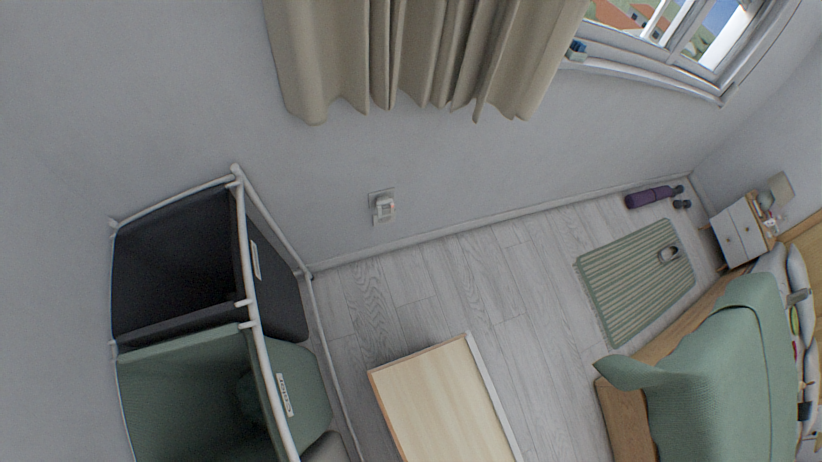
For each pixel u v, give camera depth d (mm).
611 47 509
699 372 622
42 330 220
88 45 158
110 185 415
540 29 327
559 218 1520
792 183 802
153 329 418
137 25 196
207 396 691
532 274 1390
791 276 770
